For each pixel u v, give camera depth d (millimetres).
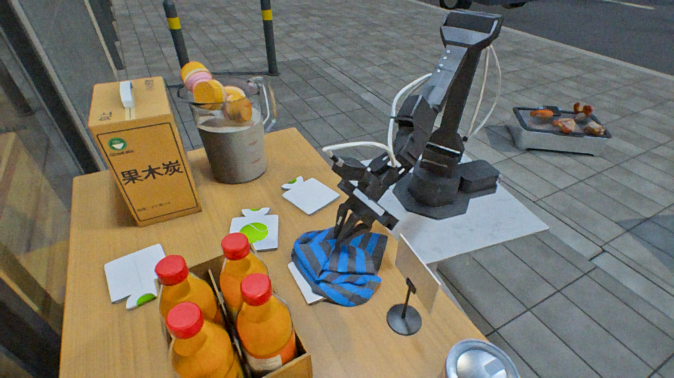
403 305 598
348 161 570
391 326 568
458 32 660
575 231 1828
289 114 2799
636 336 1373
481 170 956
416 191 905
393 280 645
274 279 640
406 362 527
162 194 711
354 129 2632
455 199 927
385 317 585
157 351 531
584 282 1572
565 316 1435
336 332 562
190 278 425
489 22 647
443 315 591
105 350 530
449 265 1629
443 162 862
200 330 347
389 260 682
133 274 630
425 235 832
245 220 747
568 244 1754
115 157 628
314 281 626
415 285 509
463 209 896
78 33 1896
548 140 2385
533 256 1685
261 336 386
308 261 631
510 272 1606
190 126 2604
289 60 3813
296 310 591
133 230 728
